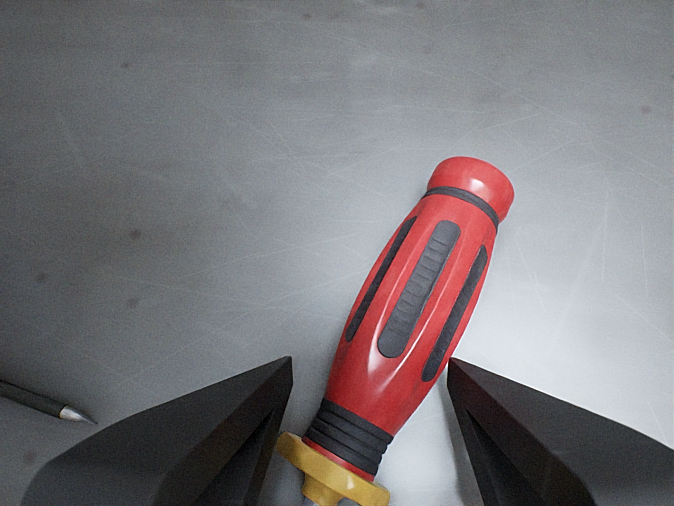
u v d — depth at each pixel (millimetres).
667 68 195
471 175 148
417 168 185
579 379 152
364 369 129
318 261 173
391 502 143
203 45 215
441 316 132
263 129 196
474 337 159
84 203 188
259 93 203
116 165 194
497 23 209
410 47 207
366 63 205
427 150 187
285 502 145
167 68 211
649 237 169
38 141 201
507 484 106
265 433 120
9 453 155
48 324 170
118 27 222
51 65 216
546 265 167
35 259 180
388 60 205
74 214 186
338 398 130
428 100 196
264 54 211
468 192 147
